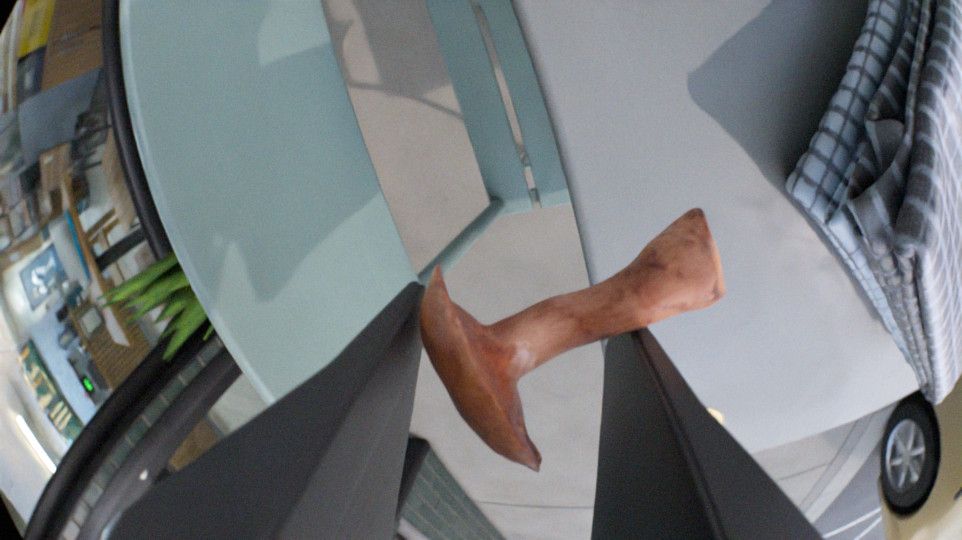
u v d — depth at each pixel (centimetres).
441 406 146.1
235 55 13.3
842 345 13.1
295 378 16.8
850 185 6.9
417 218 104.0
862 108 6.7
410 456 156.0
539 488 164.9
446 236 104.4
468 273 108.7
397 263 25.3
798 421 16.4
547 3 10.6
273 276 16.3
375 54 82.4
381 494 5.1
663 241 5.5
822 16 6.9
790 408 16.1
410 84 84.8
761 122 10.3
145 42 8.1
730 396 16.8
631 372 5.6
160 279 49.6
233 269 14.2
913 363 7.8
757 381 15.8
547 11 10.8
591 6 10.2
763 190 11.5
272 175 16.4
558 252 97.8
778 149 10.5
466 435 153.1
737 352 15.3
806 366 14.4
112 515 27.8
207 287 12.8
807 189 9.4
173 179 11.1
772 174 11.1
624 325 5.5
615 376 6.4
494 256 103.6
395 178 99.4
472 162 91.6
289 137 17.3
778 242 12.2
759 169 11.2
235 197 14.3
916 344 6.0
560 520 183.3
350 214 21.6
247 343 14.5
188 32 10.2
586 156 13.2
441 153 92.4
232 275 14.1
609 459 5.8
